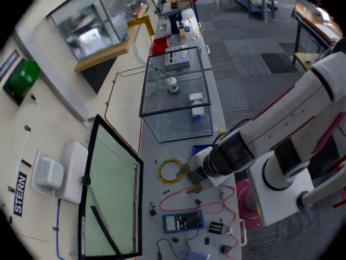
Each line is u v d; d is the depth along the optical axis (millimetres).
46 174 264
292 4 3559
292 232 1097
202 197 713
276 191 616
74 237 333
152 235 663
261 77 2109
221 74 2289
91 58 449
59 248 265
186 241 614
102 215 388
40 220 248
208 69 1134
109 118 653
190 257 538
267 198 614
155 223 692
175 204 722
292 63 2101
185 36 1426
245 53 2441
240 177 1533
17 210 193
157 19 1828
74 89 457
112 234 403
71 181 339
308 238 993
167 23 1644
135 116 913
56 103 377
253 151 315
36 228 226
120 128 733
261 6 2930
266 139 288
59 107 388
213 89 1016
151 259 600
